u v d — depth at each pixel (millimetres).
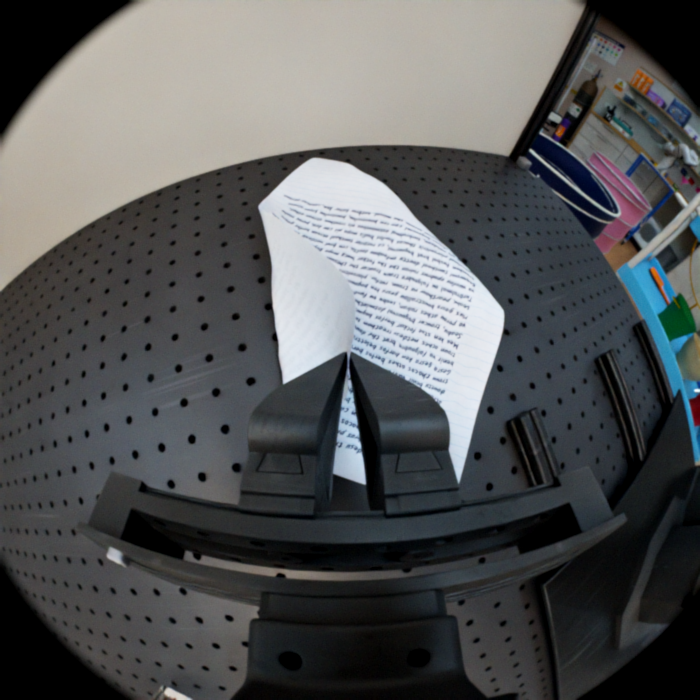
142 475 138
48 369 144
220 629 104
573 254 288
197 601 111
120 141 152
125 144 159
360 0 106
